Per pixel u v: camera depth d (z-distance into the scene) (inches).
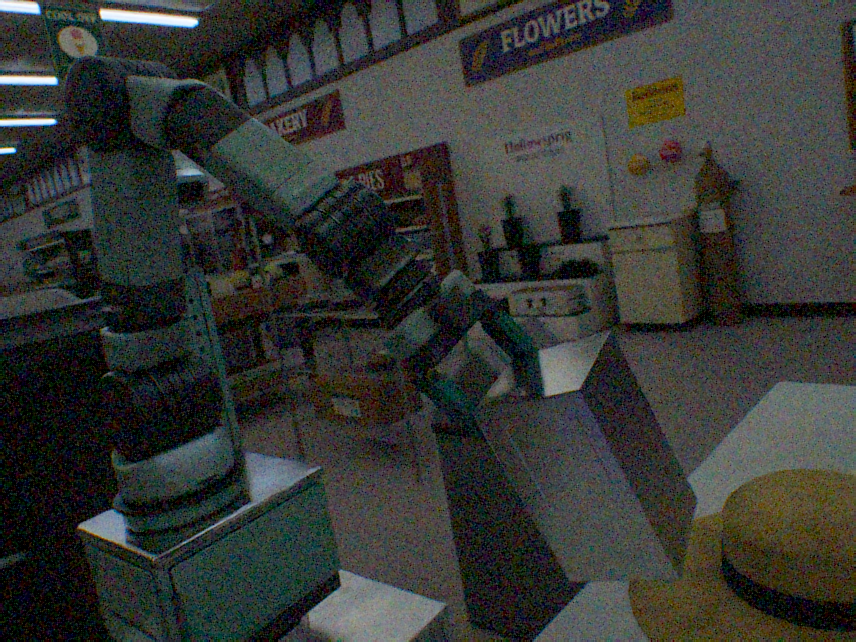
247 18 289.42
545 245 222.19
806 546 23.87
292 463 36.47
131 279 29.08
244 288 172.61
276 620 33.16
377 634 35.10
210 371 32.62
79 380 66.72
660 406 131.52
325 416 135.09
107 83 26.16
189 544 29.28
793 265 179.88
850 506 24.98
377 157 282.10
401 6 252.79
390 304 22.98
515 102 228.46
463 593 73.46
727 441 42.77
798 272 179.43
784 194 177.31
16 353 61.85
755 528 25.36
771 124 175.52
